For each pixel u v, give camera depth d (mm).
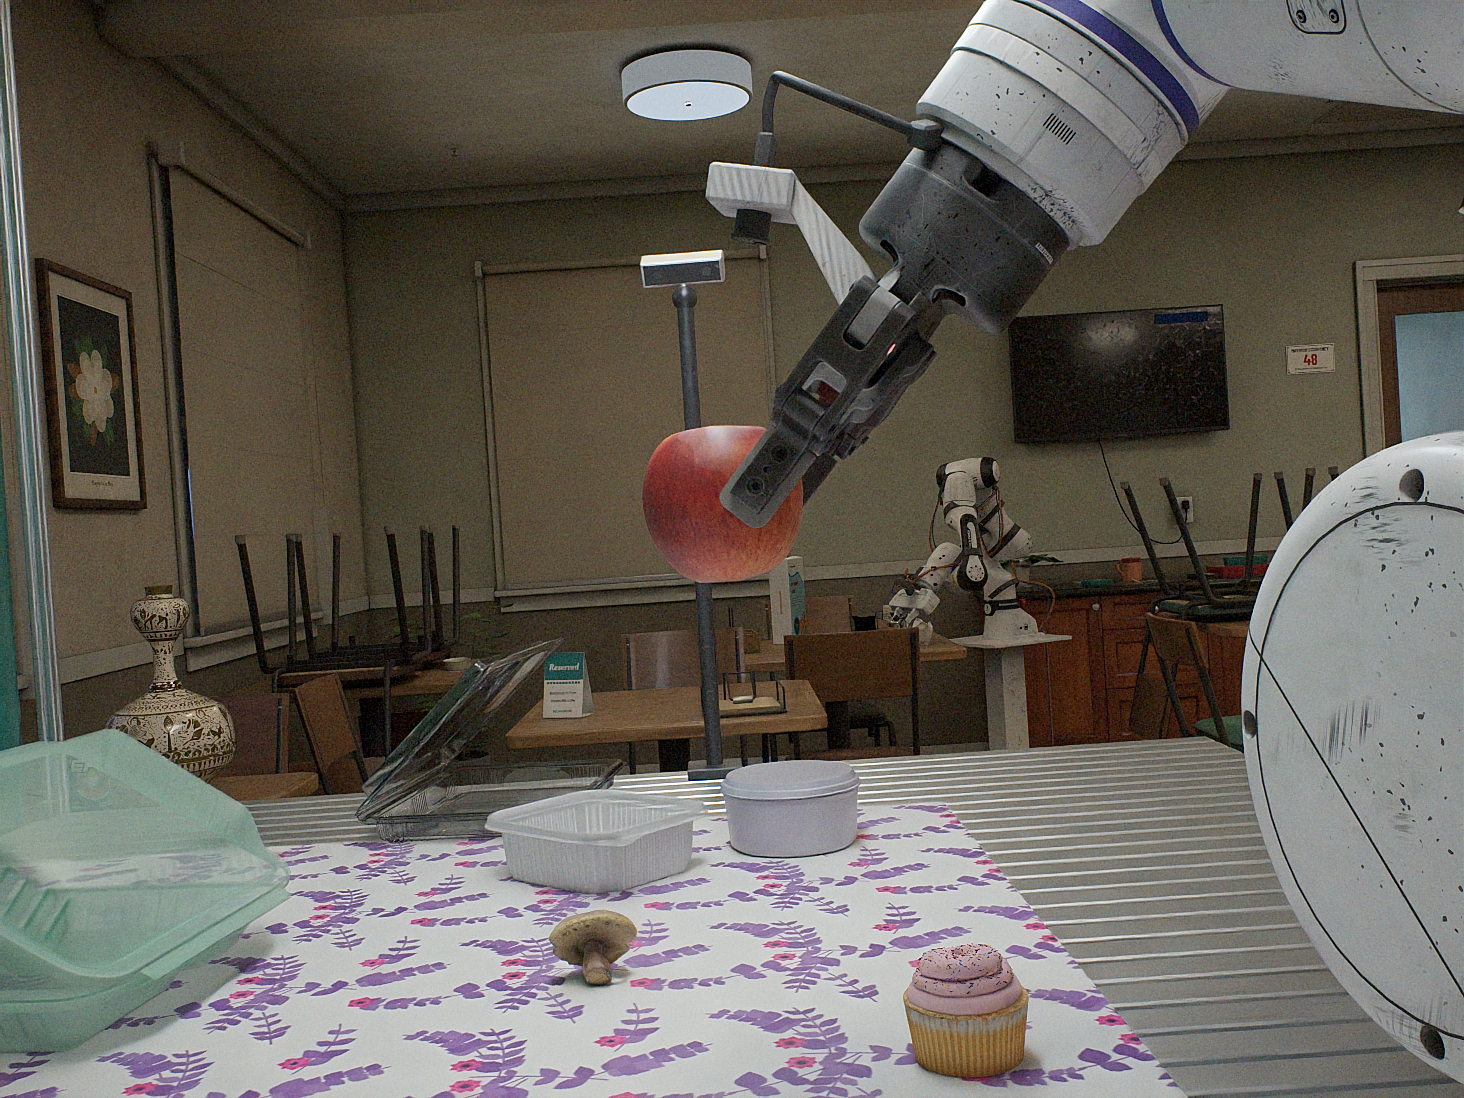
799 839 1115
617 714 3187
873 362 512
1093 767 1423
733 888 1038
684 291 1497
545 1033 762
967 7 4007
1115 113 516
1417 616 325
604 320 6217
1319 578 358
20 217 1529
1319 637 360
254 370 4791
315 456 5595
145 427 3938
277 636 4933
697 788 1449
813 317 6272
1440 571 317
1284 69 448
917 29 4537
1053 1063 677
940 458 6291
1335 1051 677
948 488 4608
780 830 1116
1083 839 1124
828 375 546
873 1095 653
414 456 6260
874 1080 670
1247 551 4861
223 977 901
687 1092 671
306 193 5711
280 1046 769
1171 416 6215
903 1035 726
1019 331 6199
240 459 4595
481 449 6263
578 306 6214
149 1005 854
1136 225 6282
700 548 565
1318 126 6095
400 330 6249
